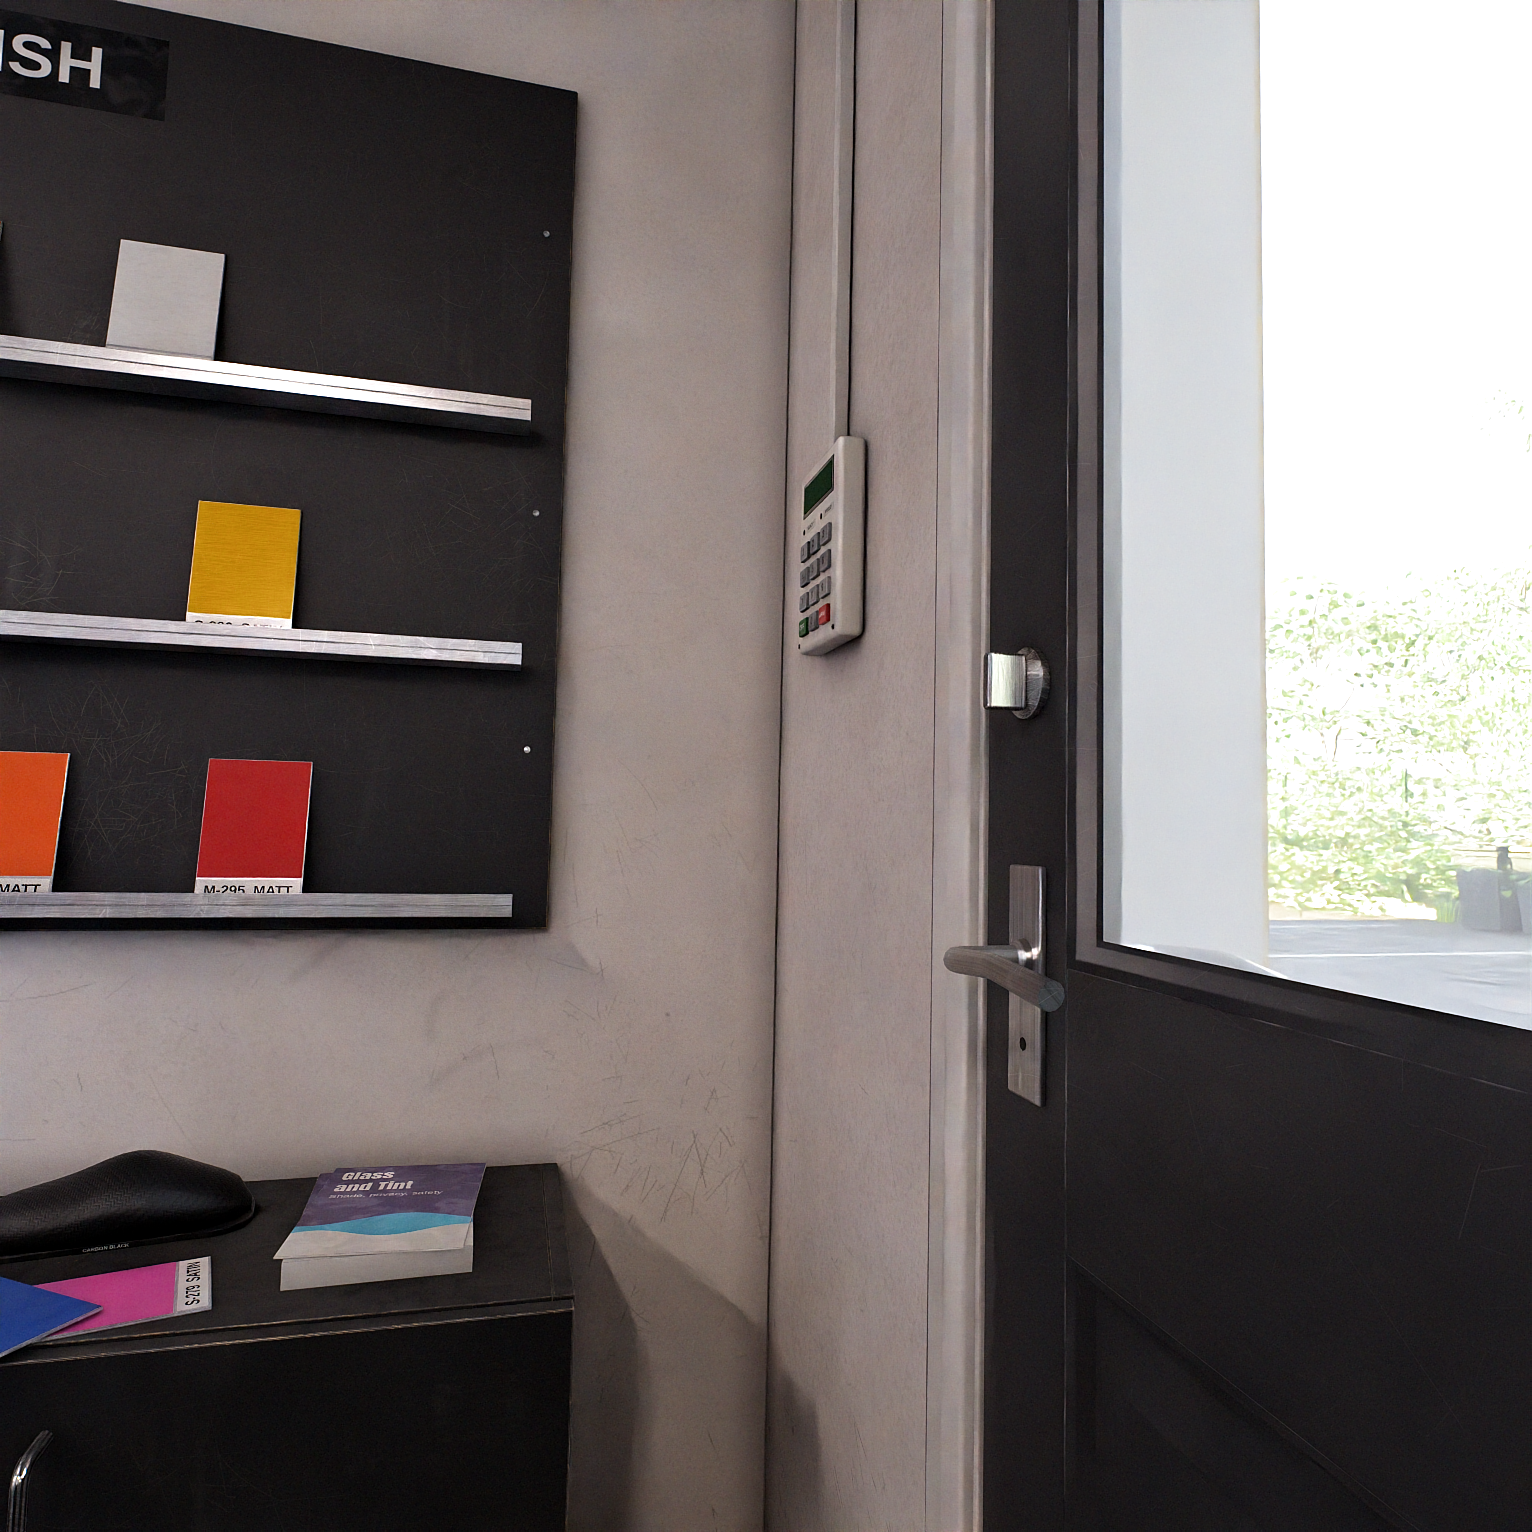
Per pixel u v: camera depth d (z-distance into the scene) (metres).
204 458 1.055
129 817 1.019
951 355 0.768
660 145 1.216
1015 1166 0.659
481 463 1.126
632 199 1.203
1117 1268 0.548
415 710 1.094
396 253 1.116
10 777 0.989
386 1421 0.750
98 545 1.026
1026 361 0.686
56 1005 1.008
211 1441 0.721
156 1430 0.713
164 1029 1.030
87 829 1.009
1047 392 0.656
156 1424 0.713
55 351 0.983
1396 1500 0.375
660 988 1.159
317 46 1.107
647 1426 1.127
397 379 1.109
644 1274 1.136
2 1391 0.691
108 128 1.050
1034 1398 0.625
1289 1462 0.440
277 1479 0.730
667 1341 1.138
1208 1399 0.490
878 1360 0.836
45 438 1.020
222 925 1.035
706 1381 1.146
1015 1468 0.645
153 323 1.034
